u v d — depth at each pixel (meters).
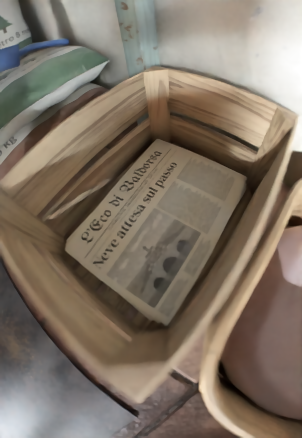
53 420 0.157
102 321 0.164
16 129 0.251
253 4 0.112
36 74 0.222
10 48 0.178
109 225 0.282
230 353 0.174
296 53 0.136
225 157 0.322
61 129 0.195
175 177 0.311
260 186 0.244
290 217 0.262
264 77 0.200
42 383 0.193
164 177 0.313
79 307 0.154
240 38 0.171
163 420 0.169
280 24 0.116
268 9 0.107
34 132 0.307
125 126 0.287
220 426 0.151
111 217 0.288
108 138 0.272
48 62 0.225
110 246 0.267
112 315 0.207
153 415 0.173
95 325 0.142
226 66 0.226
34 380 0.194
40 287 0.126
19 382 0.188
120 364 0.090
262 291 0.198
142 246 0.264
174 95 0.277
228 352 0.177
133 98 0.261
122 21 0.181
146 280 0.242
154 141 0.353
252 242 0.114
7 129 0.229
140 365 0.087
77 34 0.315
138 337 0.178
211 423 0.157
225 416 0.087
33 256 0.174
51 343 0.228
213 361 0.114
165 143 0.348
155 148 0.344
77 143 0.229
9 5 0.161
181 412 0.173
